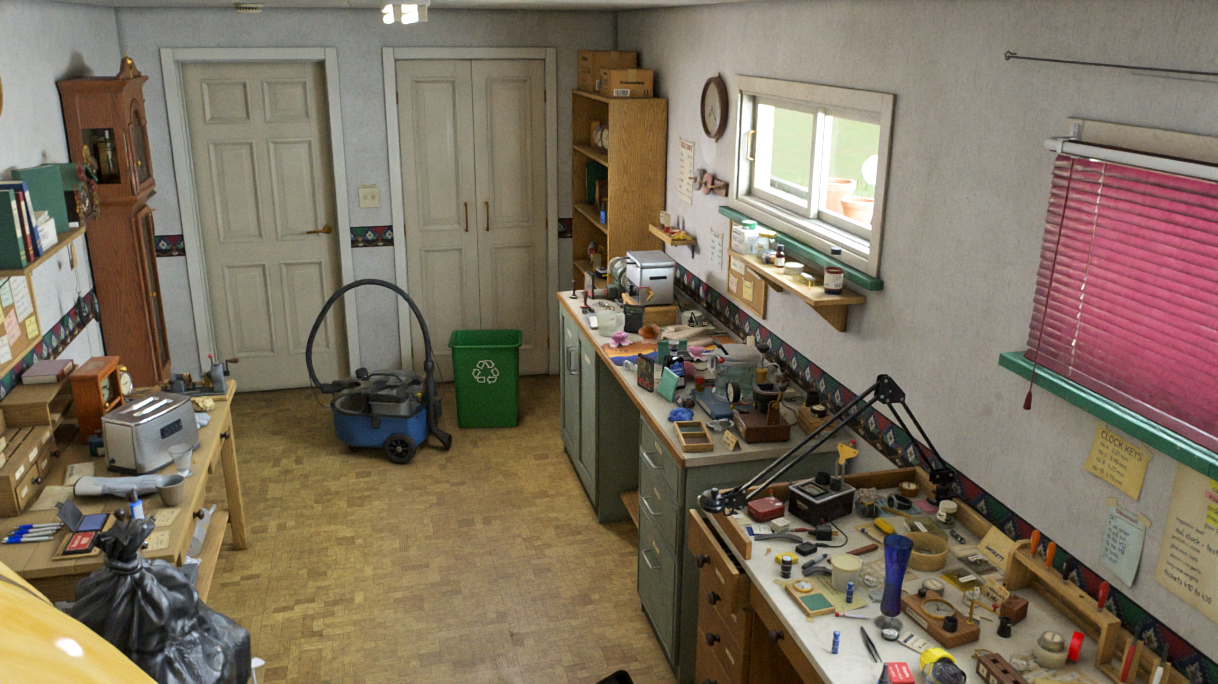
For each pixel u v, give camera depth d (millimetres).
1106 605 1994
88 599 2126
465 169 5566
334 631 3471
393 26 5221
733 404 3198
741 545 2288
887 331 2806
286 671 3247
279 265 5559
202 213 5359
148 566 2223
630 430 4158
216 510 3947
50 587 2561
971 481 2445
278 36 5086
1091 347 1931
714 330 4086
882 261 2806
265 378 5742
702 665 2676
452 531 4182
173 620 2257
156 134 5078
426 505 4408
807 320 3332
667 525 3120
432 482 4633
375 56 5245
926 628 2000
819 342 3252
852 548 2333
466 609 3617
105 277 4171
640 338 4028
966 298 2412
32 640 220
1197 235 1652
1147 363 1786
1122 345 1844
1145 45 1788
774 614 2134
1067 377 1991
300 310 5675
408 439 4775
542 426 5305
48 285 3606
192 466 3095
